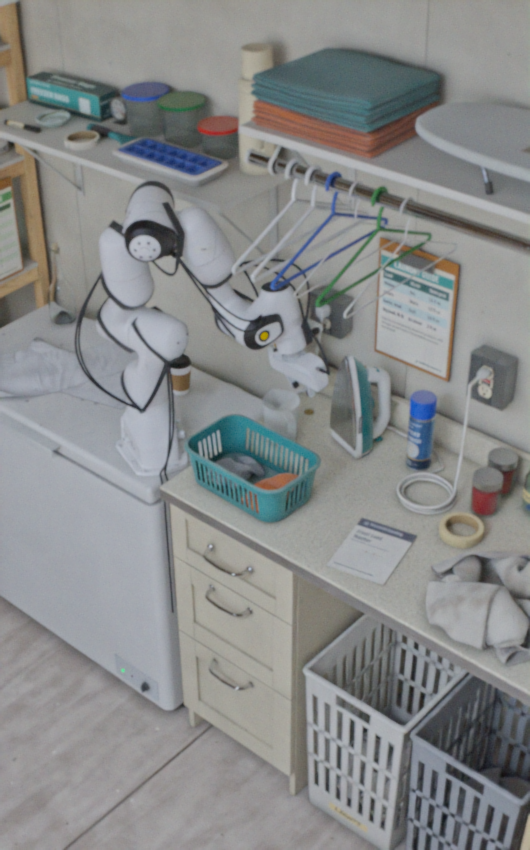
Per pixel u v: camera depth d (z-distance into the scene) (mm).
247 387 3501
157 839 3236
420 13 2484
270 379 3412
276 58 2821
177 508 3000
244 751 3459
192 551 3048
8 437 3417
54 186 3677
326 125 2464
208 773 3404
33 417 3305
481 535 2725
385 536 2762
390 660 3426
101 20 3171
